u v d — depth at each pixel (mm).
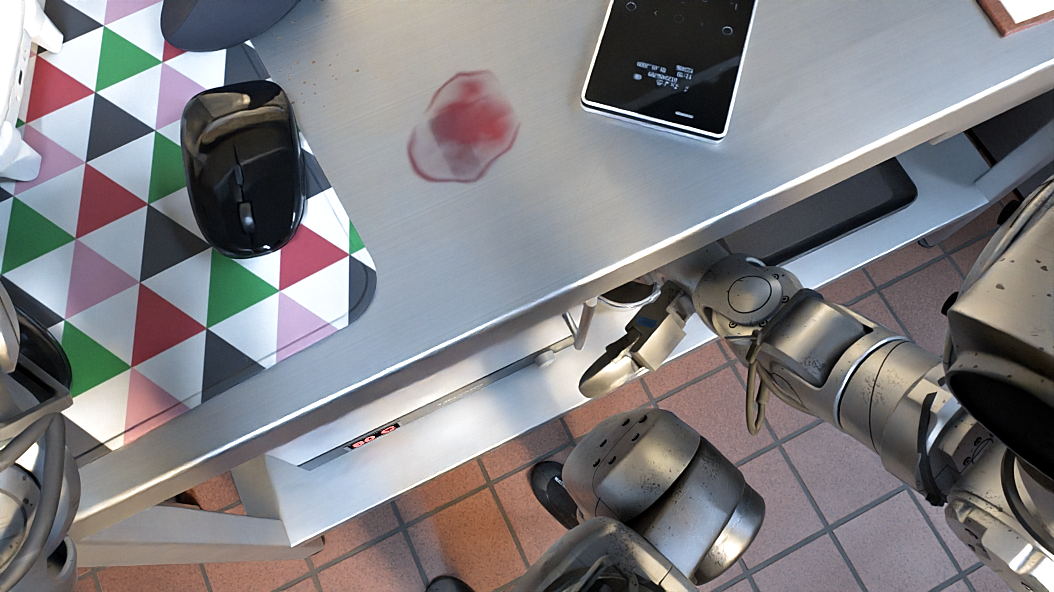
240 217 392
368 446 1031
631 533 461
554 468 1201
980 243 1357
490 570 1171
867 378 379
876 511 1208
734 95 437
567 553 458
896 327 1305
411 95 444
